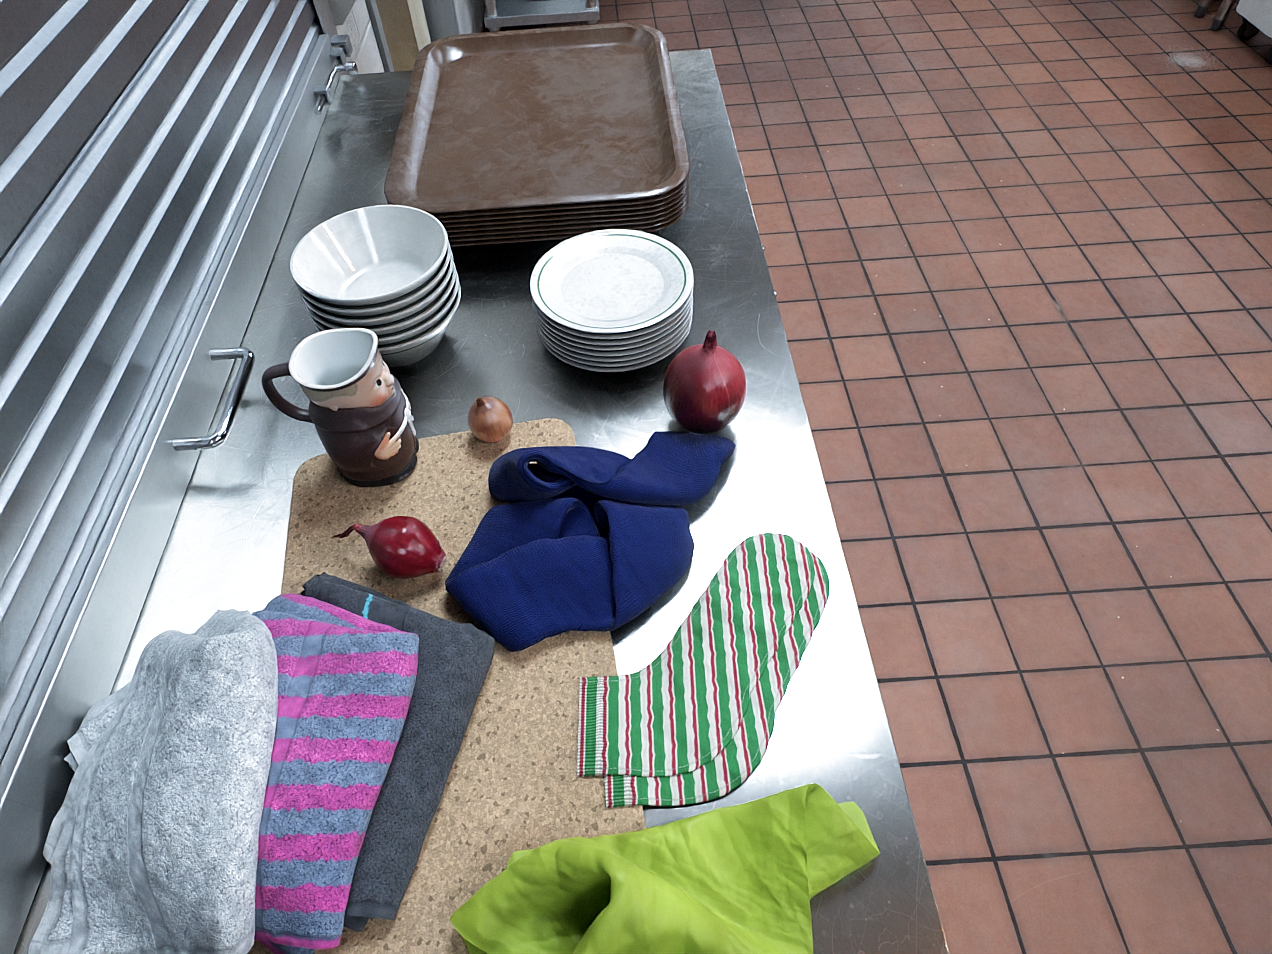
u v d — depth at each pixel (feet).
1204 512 5.665
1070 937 4.086
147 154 2.421
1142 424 6.201
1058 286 7.270
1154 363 6.605
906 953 1.578
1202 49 9.940
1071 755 4.657
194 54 2.722
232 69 3.033
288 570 2.201
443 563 2.122
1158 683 4.901
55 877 1.703
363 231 2.647
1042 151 8.678
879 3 11.244
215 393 2.623
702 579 2.137
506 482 2.222
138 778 1.645
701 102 3.762
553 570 2.034
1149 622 5.158
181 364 2.469
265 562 2.239
